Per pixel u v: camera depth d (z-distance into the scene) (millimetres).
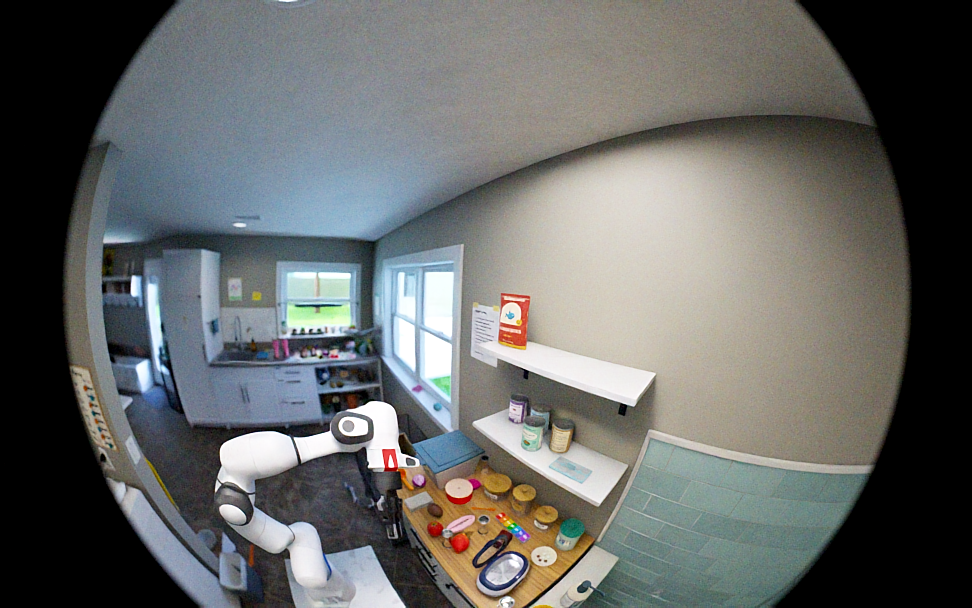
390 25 250
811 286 197
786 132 175
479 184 1189
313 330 2677
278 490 1101
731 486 274
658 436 501
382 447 457
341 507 1233
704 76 239
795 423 179
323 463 1690
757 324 329
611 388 486
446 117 614
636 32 216
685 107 370
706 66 209
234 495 179
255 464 259
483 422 891
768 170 262
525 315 812
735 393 355
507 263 1045
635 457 555
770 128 215
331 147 705
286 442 362
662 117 449
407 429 2206
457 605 508
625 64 314
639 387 474
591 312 732
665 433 497
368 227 2264
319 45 244
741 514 201
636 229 606
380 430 484
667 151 495
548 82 437
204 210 925
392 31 267
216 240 1734
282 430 1938
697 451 398
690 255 482
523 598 343
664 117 446
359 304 3167
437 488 925
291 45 207
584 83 415
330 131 599
